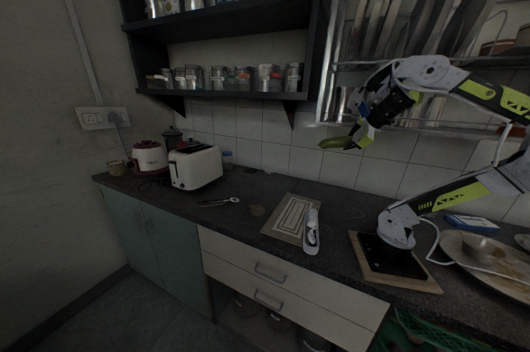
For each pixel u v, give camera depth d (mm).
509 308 408
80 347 893
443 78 338
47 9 729
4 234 742
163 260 962
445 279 471
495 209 736
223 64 1038
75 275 991
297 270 550
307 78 663
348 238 599
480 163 707
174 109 1204
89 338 927
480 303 416
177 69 1021
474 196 338
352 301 499
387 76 402
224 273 740
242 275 688
